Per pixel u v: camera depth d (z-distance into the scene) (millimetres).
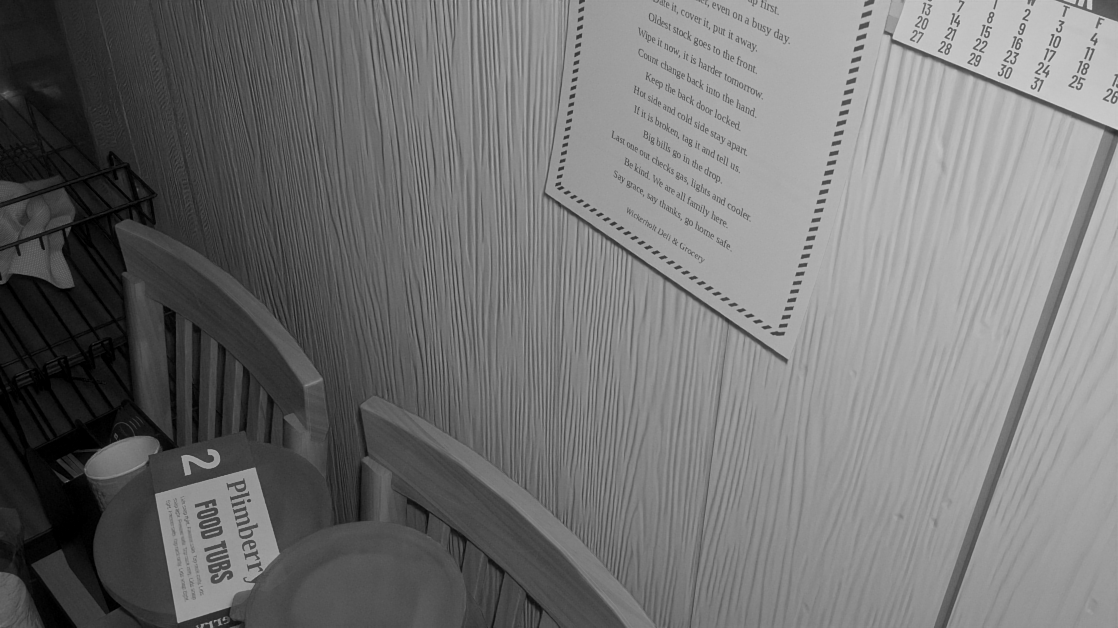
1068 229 552
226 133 1386
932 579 728
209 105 1393
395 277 1175
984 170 575
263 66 1218
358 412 1423
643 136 730
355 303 1287
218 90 1349
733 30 637
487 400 1125
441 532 1173
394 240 1141
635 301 859
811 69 604
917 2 531
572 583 994
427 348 1185
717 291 718
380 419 1147
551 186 818
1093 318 561
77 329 1719
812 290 659
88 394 1936
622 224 770
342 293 1305
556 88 828
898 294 653
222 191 1483
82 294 1793
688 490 908
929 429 677
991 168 571
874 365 691
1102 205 533
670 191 726
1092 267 550
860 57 575
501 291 1014
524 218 934
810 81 607
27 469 1781
